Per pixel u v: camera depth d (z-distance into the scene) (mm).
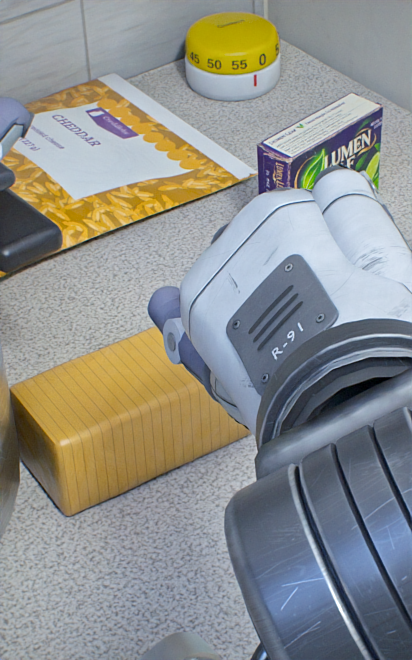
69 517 702
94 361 714
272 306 424
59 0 974
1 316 830
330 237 435
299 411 373
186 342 499
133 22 1023
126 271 861
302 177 834
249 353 423
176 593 663
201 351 457
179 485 718
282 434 364
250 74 1004
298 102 1014
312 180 843
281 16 1098
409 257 423
